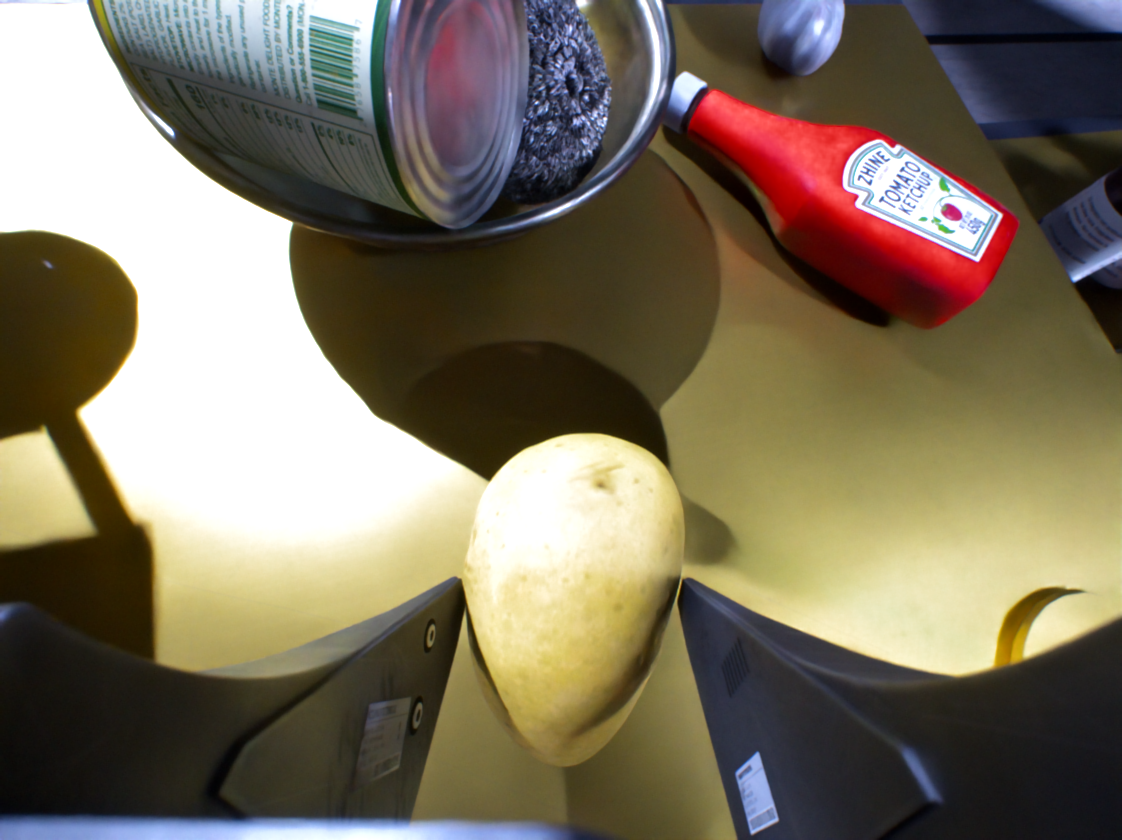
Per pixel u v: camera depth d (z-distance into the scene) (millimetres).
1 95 249
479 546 129
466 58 139
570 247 270
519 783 189
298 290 239
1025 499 262
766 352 267
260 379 223
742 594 224
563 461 128
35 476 197
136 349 219
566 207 179
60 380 210
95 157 245
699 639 120
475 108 152
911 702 50
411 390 231
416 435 225
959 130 351
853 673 64
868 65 359
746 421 252
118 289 226
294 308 236
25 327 215
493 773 188
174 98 144
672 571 128
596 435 143
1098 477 274
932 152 339
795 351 270
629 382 249
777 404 258
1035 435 276
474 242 173
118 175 244
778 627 90
